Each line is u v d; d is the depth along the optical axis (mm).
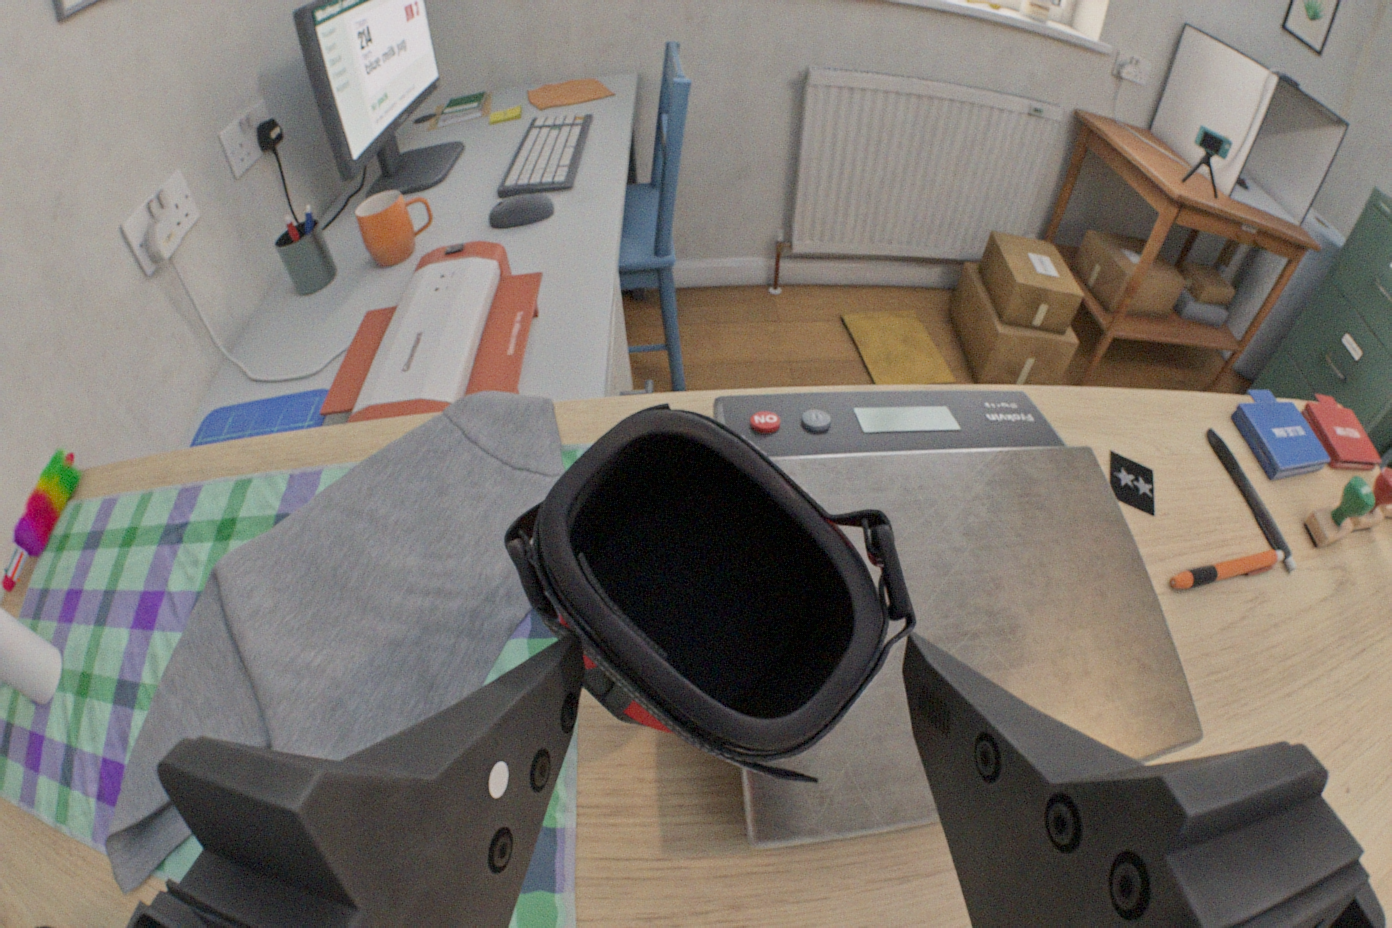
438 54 1176
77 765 214
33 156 241
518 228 817
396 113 844
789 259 1875
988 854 80
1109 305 1533
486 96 1239
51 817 186
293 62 696
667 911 225
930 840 243
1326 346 1213
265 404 612
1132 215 1704
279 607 279
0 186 208
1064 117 1424
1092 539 280
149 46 357
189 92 470
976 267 1700
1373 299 977
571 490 109
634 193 1444
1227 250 1643
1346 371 1144
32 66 184
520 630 298
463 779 75
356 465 336
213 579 273
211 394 631
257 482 349
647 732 272
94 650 262
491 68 1246
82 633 267
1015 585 265
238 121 592
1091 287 1600
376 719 261
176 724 233
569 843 240
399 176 941
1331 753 240
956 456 308
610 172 923
